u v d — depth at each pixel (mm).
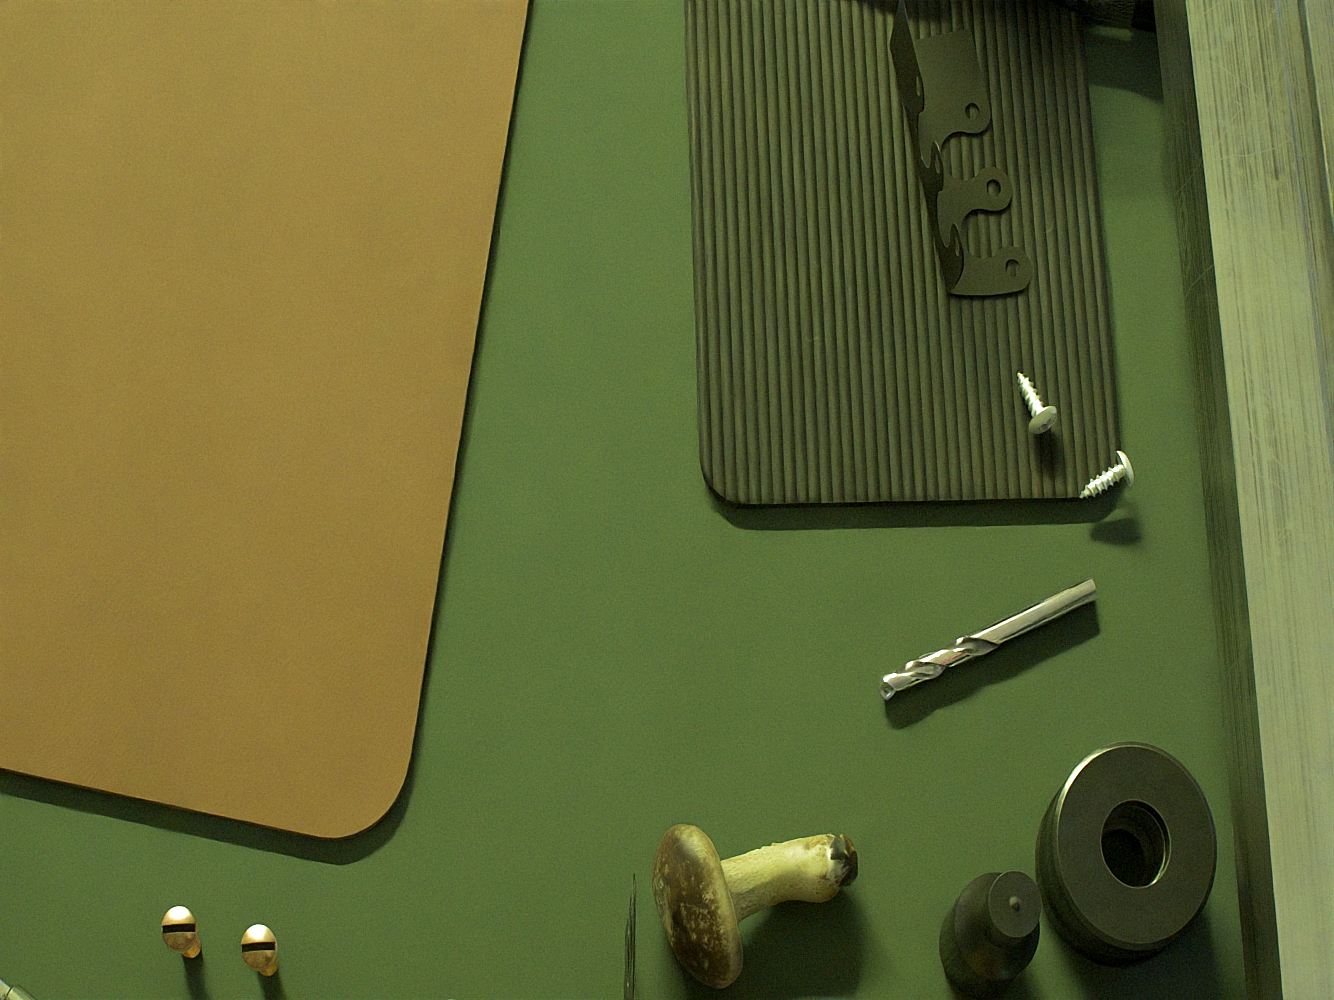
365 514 684
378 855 661
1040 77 734
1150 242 724
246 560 679
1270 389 650
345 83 722
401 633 675
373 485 687
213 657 670
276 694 668
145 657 669
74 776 659
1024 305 712
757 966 657
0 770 662
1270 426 647
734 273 710
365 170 714
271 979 650
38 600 672
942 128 726
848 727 677
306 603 676
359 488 686
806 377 702
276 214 709
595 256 714
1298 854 614
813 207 718
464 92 723
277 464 687
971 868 668
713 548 690
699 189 717
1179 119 693
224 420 690
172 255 703
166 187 709
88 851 657
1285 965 606
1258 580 635
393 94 721
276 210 709
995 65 734
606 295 710
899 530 695
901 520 695
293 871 658
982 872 668
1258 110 674
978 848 670
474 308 703
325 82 721
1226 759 680
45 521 679
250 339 697
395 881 659
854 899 664
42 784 661
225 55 722
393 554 681
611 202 719
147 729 664
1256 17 683
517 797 667
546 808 667
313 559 680
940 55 733
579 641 681
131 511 681
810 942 660
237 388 693
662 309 710
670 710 676
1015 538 696
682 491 695
